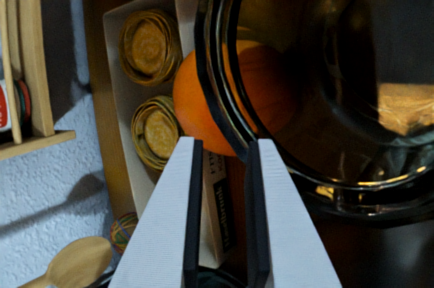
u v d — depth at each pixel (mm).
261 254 58
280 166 73
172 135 293
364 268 154
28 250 323
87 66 380
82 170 381
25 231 322
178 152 75
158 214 62
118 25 306
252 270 63
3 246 300
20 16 265
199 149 77
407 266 150
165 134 297
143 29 280
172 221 61
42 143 271
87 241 310
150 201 64
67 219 365
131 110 320
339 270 159
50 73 342
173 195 66
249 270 68
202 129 210
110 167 388
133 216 348
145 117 298
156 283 51
